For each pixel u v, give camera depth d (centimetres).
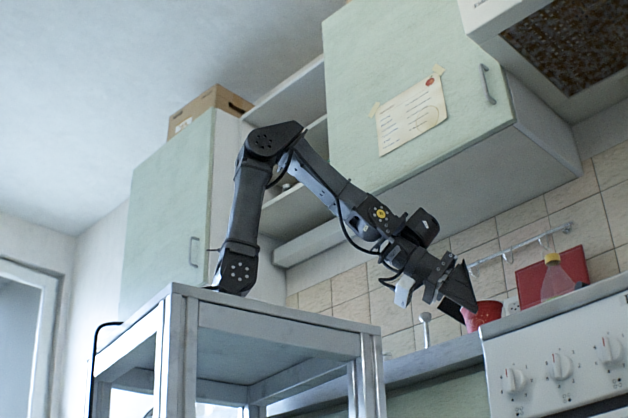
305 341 95.9
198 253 218.7
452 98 158.0
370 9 193.3
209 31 253.4
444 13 169.4
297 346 95.2
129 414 287.1
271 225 231.3
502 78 148.3
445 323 180.7
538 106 157.3
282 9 244.9
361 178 172.8
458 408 101.6
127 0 236.8
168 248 234.4
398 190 167.2
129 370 114.6
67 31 248.3
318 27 253.7
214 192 229.2
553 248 163.2
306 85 234.5
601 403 83.6
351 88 187.8
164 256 234.8
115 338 102.9
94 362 97.5
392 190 167.1
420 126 162.6
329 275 221.9
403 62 175.1
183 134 254.2
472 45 158.5
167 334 84.7
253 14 246.6
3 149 313.4
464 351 102.2
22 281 362.6
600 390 82.2
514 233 173.6
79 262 380.4
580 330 87.5
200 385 121.0
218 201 228.9
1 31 244.9
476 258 180.2
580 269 149.7
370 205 130.0
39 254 373.5
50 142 310.6
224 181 234.5
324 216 227.0
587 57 147.6
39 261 371.8
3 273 355.1
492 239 178.5
